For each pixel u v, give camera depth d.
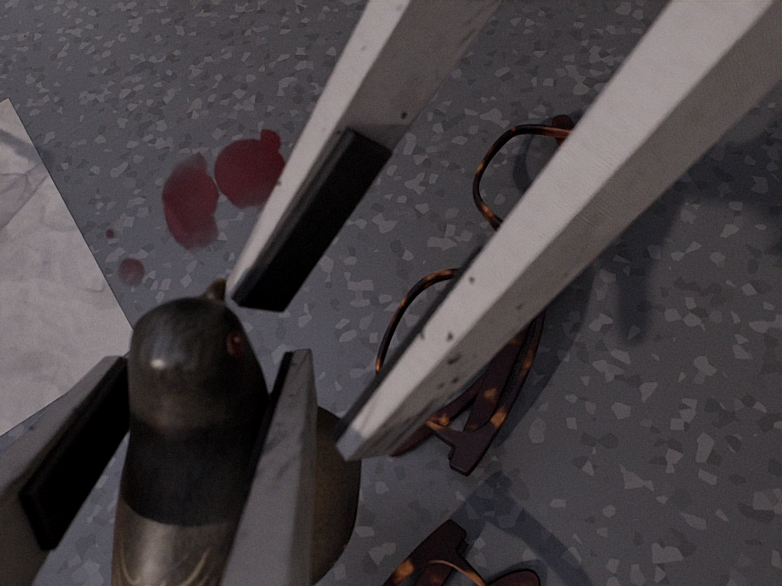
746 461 0.183
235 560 0.061
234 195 0.257
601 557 0.178
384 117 0.090
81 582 0.196
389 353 0.215
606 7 0.275
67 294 0.247
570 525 0.182
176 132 0.279
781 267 0.209
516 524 0.185
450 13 0.084
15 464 0.077
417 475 0.195
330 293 0.230
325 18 0.299
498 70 0.268
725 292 0.208
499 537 0.184
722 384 0.194
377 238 0.238
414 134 0.258
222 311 0.083
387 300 0.225
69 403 0.090
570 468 0.190
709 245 0.216
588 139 0.063
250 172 0.261
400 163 0.252
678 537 0.177
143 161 0.274
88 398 0.092
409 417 0.081
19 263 0.257
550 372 0.204
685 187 0.228
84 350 0.234
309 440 0.088
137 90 0.295
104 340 0.234
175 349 0.077
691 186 0.228
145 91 0.294
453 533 0.172
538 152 0.245
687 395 0.194
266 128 0.272
